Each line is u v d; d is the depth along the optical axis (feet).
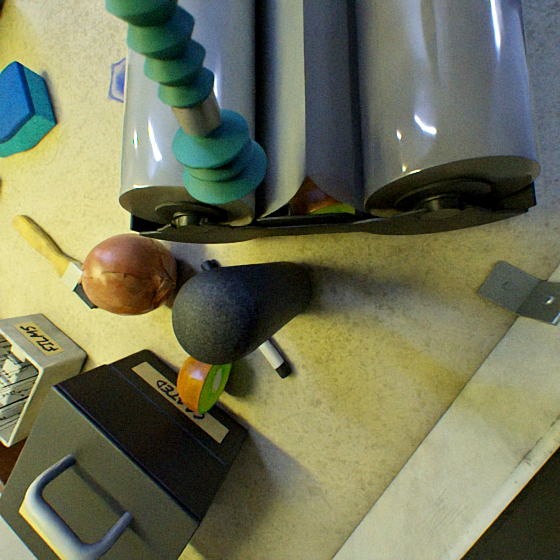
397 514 0.576
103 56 0.874
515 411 0.460
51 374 0.810
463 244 0.616
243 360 0.767
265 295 0.327
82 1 0.892
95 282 0.593
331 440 0.706
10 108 0.866
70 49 0.910
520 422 0.440
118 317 0.881
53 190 0.944
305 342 0.719
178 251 0.816
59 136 0.932
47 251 0.916
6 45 0.990
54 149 0.939
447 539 0.440
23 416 0.804
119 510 0.534
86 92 0.896
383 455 0.672
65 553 0.442
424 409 0.645
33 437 0.593
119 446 0.537
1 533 0.747
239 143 0.239
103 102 0.878
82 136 0.905
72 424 0.562
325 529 0.715
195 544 0.822
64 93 0.921
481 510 0.417
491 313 0.605
